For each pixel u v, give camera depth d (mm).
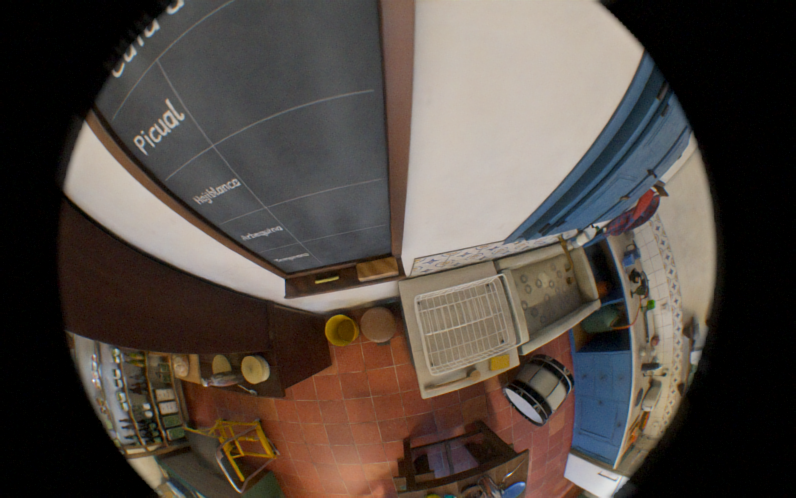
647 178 215
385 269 514
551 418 1083
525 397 930
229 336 524
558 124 189
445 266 829
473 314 807
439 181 315
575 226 542
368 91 144
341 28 80
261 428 1131
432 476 747
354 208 321
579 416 914
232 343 528
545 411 793
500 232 596
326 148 198
